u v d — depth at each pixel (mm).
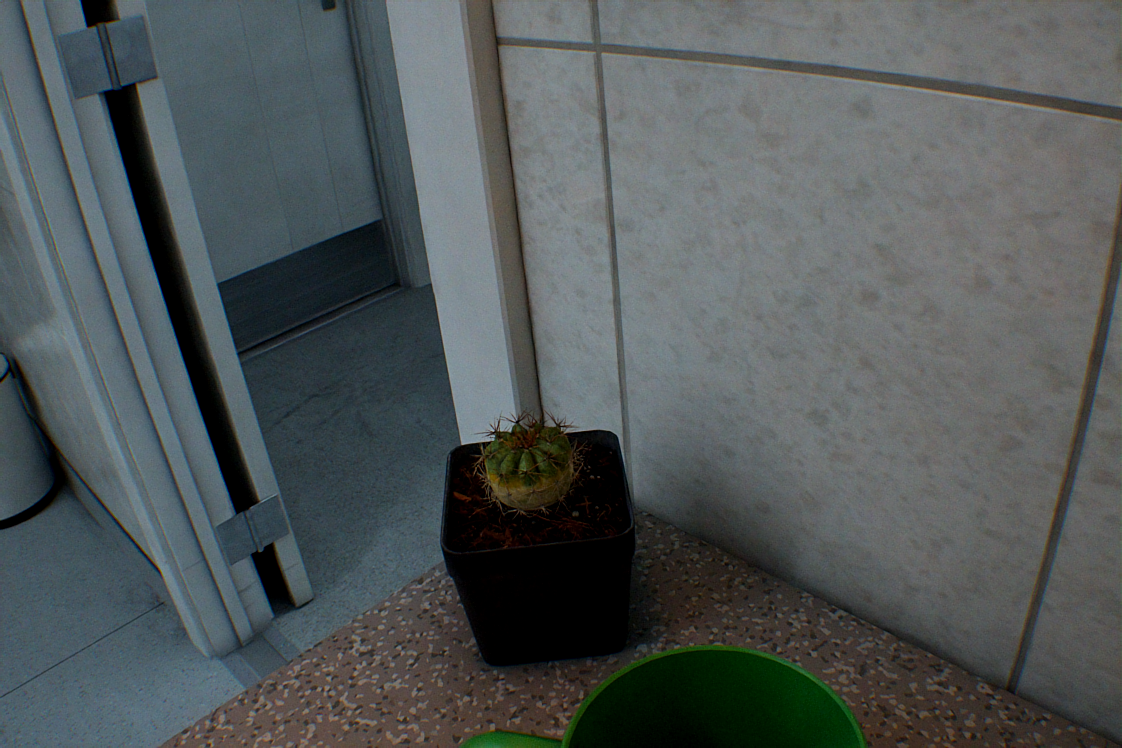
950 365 294
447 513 342
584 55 352
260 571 1797
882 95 270
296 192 2637
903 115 268
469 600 330
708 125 324
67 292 1228
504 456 333
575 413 459
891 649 339
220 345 1413
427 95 412
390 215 2871
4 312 1835
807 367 339
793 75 290
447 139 414
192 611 1541
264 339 2712
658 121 340
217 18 2291
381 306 2868
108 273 1237
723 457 394
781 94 296
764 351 351
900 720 310
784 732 266
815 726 253
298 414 2329
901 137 272
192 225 1316
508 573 321
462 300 463
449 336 489
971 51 244
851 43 270
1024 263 260
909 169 275
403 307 2845
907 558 342
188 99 2309
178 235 1307
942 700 315
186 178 1286
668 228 360
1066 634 301
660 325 387
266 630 1648
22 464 1981
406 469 2071
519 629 340
